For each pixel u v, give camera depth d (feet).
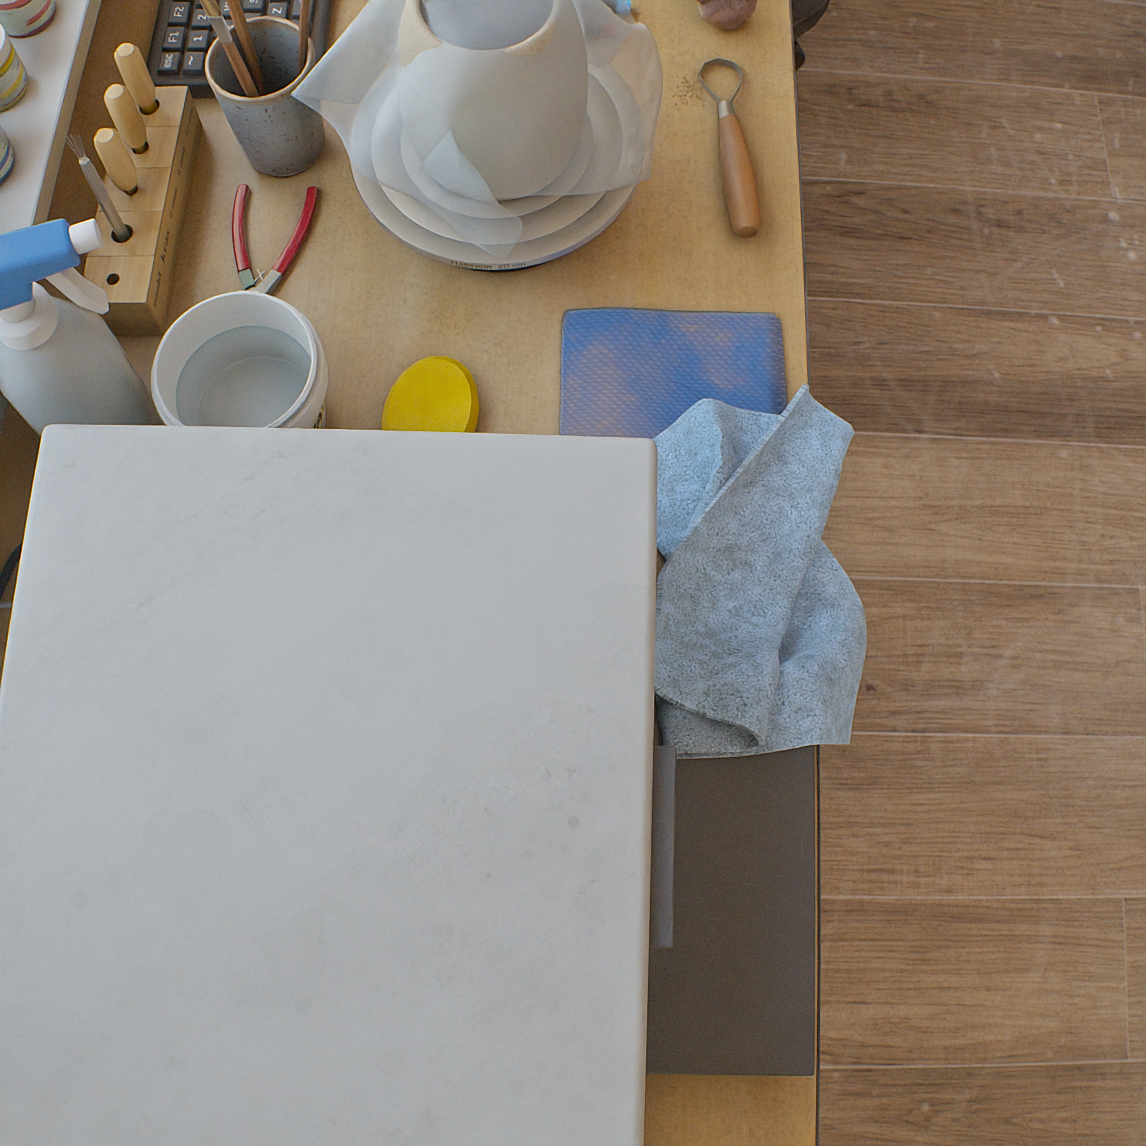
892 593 5.351
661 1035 2.397
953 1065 4.772
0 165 2.719
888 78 6.161
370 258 3.067
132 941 2.093
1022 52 6.229
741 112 3.202
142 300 2.857
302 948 2.094
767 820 2.522
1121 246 5.878
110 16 3.311
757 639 2.647
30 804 2.162
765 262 3.066
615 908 2.116
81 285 2.380
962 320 5.745
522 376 2.971
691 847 2.507
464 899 2.120
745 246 3.079
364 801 2.169
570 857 2.142
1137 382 5.658
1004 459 5.537
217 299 2.712
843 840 5.042
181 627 2.260
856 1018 4.831
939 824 5.059
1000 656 5.269
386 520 2.322
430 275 3.053
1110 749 5.148
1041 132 6.074
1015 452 5.548
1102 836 5.039
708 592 2.718
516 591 2.282
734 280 3.050
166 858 2.137
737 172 3.052
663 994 2.421
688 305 3.029
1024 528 5.441
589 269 3.058
